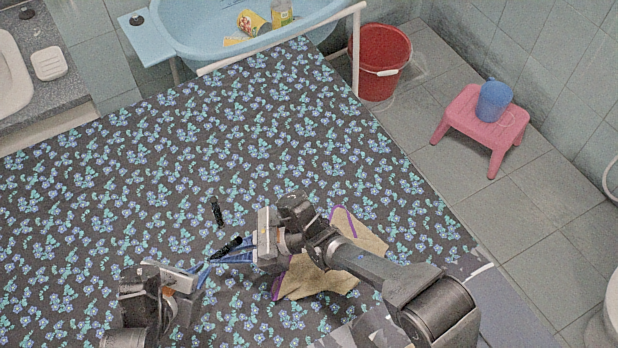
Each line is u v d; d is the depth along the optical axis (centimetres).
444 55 268.0
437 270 68.9
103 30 190.1
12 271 115.2
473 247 117.3
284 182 126.7
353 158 130.2
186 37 187.4
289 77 144.6
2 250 117.8
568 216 218.6
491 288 112.3
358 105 139.2
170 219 121.6
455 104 223.7
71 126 155.6
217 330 107.9
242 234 119.4
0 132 140.6
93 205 123.8
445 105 250.6
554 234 214.3
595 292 201.2
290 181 126.8
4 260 116.6
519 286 203.0
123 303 74.1
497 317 109.0
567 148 230.7
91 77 202.5
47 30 159.5
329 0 193.0
